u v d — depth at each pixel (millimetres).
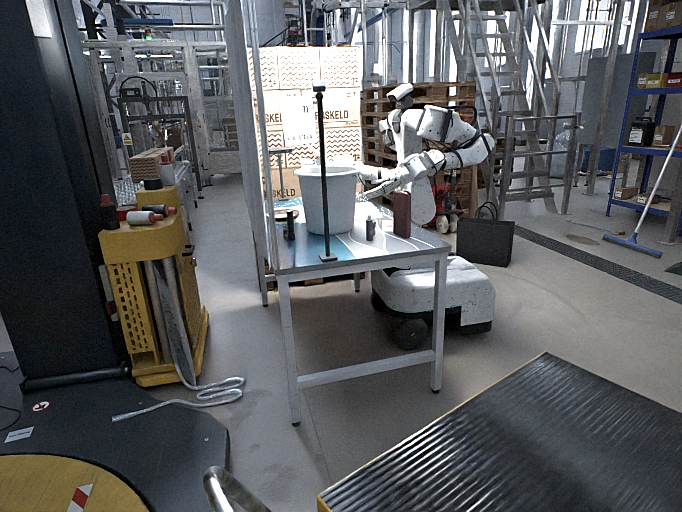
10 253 1759
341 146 2835
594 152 5420
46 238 1771
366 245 1709
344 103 2750
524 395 931
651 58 5023
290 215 1775
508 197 4627
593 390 936
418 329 2226
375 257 1587
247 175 1727
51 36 1588
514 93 4948
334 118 2766
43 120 1632
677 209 3558
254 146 1476
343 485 729
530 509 672
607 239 3786
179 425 1681
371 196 1907
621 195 4387
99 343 1969
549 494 697
